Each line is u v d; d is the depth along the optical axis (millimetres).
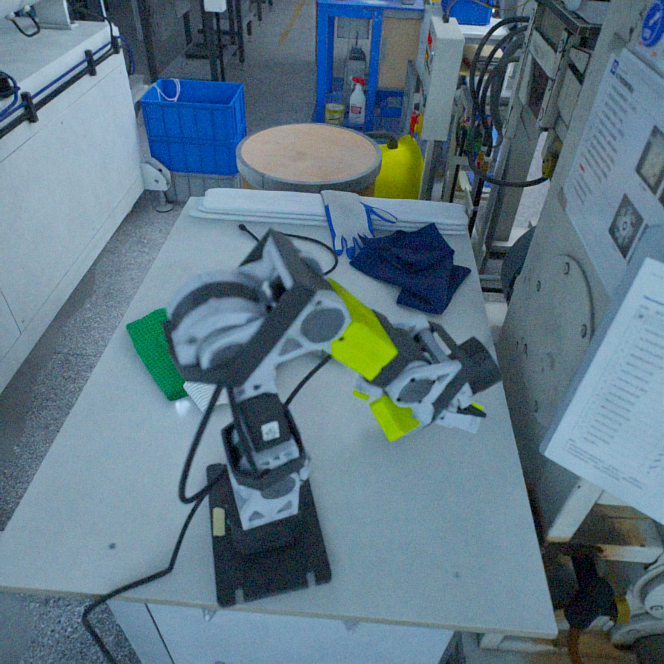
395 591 608
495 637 1014
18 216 1581
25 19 2092
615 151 637
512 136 1501
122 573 610
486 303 1967
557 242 802
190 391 794
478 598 606
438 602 601
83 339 1913
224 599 585
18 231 1586
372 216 1160
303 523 654
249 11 4661
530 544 656
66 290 1881
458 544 652
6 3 1628
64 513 661
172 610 682
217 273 433
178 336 408
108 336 1930
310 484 705
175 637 746
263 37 4980
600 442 607
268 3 5714
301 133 1665
